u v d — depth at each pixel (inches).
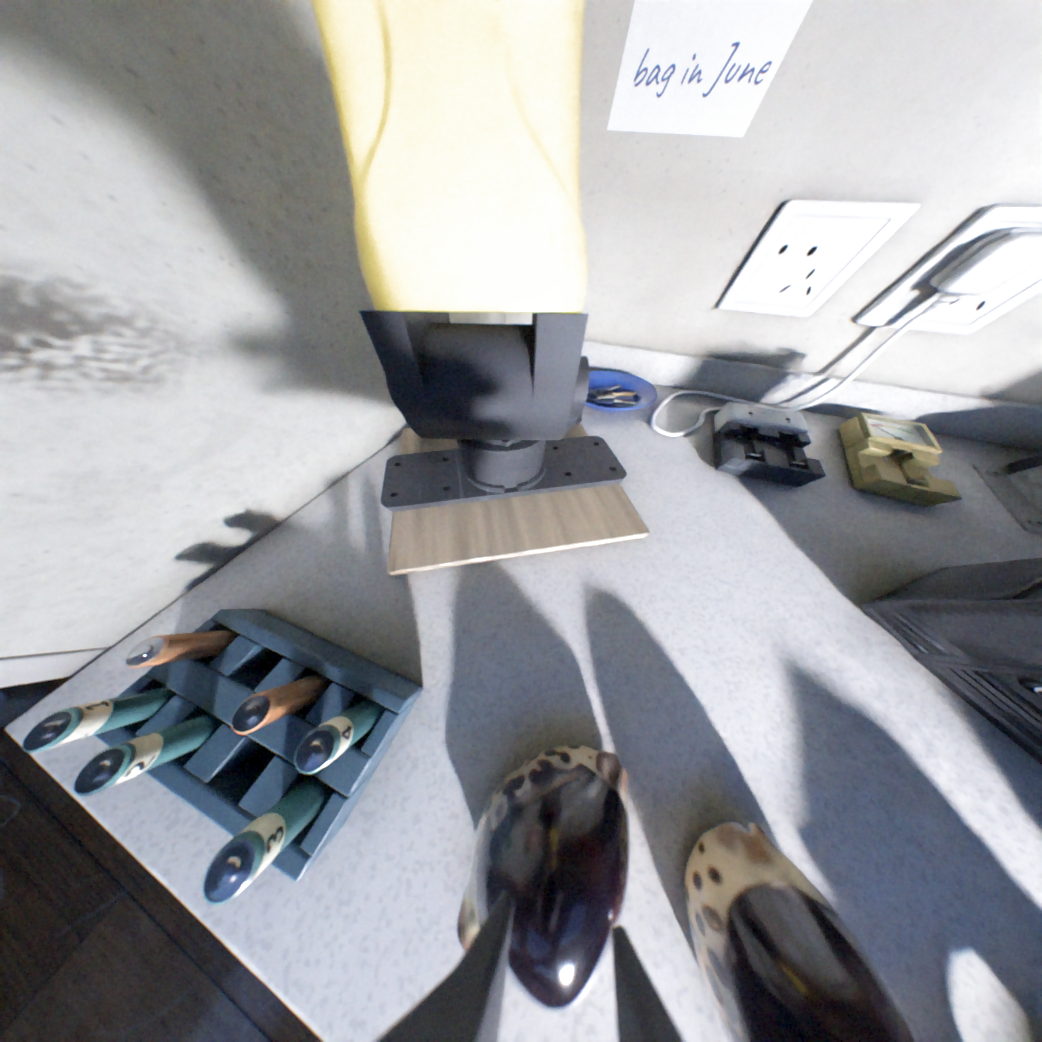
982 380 9.62
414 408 3.81
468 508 7.86
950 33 5.31
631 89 7.04
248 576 6.88
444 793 4.45
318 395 7.33
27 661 4.93
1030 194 6.42
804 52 5.93
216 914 3.69
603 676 5.55
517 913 2.93
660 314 11.36
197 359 5.05
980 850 4.12
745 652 5.86
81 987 18.16
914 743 4.92
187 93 3.81
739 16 5.83
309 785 3.87
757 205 7.98
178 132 3.88
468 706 5.20
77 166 3.40
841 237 7.80
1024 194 6.45
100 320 4.00
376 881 3.88
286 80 4.51
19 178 3.15
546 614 6.34
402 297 2.83
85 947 19.11
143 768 3.55
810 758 4.77
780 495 8.91
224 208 4.54
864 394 10.97
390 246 2.51
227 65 3.98
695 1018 3.26
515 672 5.57
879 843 4.16
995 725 5.08
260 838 3.03
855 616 6.39
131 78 3.44
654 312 11.37
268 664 5.51
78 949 19.05
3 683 4.79
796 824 4.27
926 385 10.31
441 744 4.84
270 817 3.28
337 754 3.53
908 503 8.74
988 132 5.98
